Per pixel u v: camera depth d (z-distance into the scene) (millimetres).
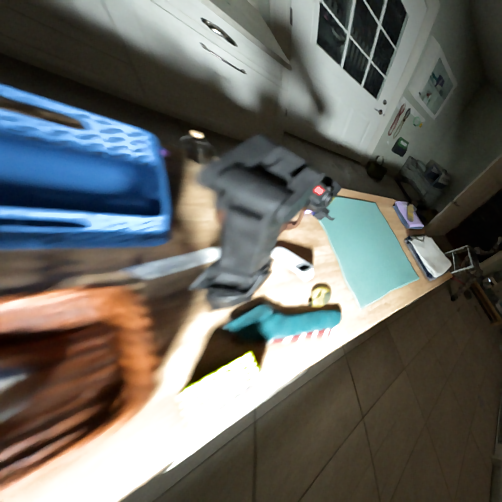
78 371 326
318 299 539
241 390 344
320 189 413
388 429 1183
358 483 1008
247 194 246
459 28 2245
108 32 1183
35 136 439
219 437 840
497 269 3094
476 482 1414
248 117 1550
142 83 1308
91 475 306
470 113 3149
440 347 1848
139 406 274
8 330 331
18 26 1153
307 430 970
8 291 346
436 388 1557
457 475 1343
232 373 348
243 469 841
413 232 1206
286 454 907
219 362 384
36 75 1244
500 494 1378
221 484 810
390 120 2650
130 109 1368
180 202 494
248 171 252
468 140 3209
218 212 451
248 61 1346
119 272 390
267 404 933
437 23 2098
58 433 306
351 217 859
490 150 2990
